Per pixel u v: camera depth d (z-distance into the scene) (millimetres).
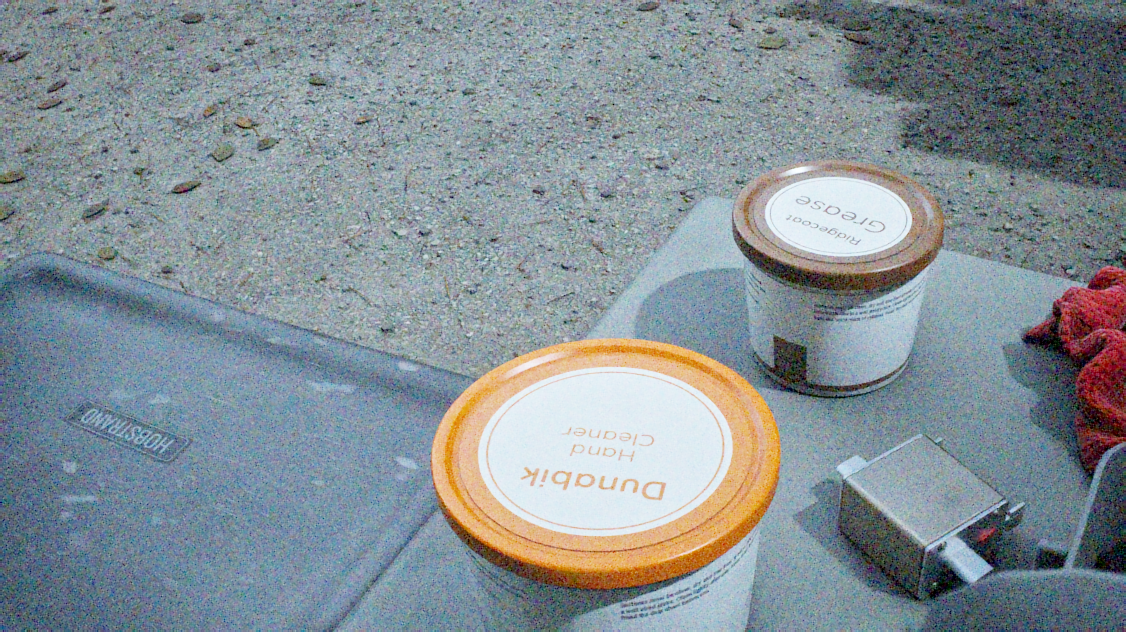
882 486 518
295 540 768
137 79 2657
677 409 471
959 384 610
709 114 2369
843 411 600
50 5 3052
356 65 2620
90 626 717
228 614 723
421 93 2502
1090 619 118
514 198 2184
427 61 2611
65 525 784
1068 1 2721
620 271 2004
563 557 416
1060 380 607
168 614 724
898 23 2647
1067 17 2656
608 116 2386
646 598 427
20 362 919
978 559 499
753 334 620
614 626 435
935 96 2392
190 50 2744
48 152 2435
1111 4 2708
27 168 2385
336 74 2594
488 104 2449
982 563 498
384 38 2713
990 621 126
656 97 2434
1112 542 492
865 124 2319
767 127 2325
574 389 483
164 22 2886
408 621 516
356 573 740
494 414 474
